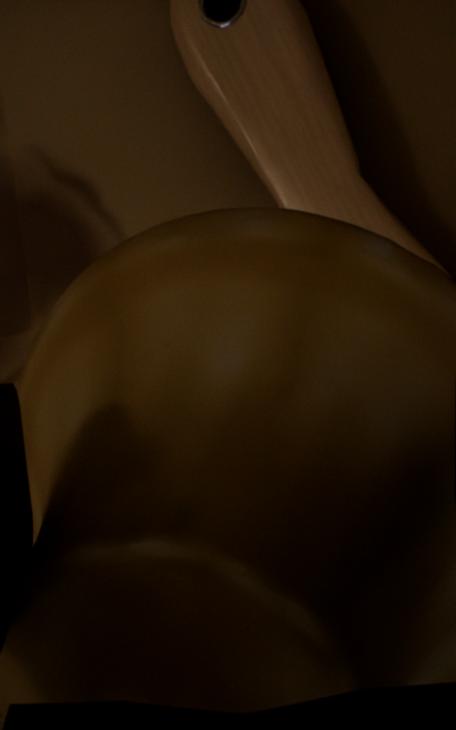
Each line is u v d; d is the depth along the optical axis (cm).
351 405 14.3
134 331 15.5
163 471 13.2
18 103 35.5
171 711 7.4
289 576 12.2
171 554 12.0
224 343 14.7
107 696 11.9
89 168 34.9
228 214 15.7
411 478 14.3
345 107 32.6
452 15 31.7
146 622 11.9
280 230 15.3
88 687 12.0
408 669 14.1
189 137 33.9
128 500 12.9
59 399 16.2
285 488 13.1
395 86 32.2
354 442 14.0
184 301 15.3
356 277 15.0
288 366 14.4
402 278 15.1
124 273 16.0
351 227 15.4
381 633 13.0
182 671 11.8
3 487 13.0
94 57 34.7
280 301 14.9
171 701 11.7
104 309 16.0
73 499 13.7
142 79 34.3
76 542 12.6
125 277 15.9
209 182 33.8
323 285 15.0
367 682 12.5
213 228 15.6
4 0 35.6
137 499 12.8
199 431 13.7
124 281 15.9
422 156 32.0
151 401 14.4
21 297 35.5
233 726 7.1
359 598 12.8
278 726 7.1
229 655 11.8
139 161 34.4
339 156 30.2
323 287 15.0
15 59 35.5
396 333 14.9
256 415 13.9
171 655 11.8
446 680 17.0
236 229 15.5
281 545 12.4
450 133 31.8
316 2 32.8
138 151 34.4
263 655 11.8
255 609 11.8
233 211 15.7
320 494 13.3
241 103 31.0
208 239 15.5
